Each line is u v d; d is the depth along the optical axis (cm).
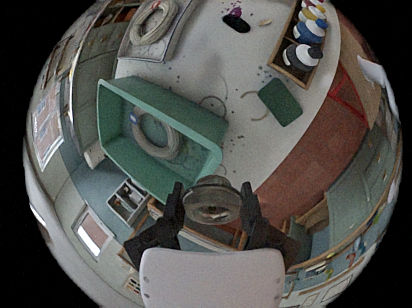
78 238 70.1
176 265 6.0
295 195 138.6
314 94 22.9
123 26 62.0
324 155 101.4
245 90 29.6
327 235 101.6
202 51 27.0
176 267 5.8
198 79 31.7
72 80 47.2
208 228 206.5
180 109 28.6
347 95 58.6
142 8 15.2
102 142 39.9
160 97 29.4
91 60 60.8
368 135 47.8
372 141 38.6
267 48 21.7
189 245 173.3
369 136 45.5
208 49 26.3
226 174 45.0
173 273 5.3
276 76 24.9
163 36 25.8
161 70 33.0
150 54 30.2
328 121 84.6
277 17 14.2
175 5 16.8
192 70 30.8
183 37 25.5
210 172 25.6
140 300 46.4
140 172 42.4
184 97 35.1
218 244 159.0
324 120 86.4
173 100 30.8
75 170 150.1
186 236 175.1
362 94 15.1
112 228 135.2
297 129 29.4
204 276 5.4
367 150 49.0
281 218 167.6
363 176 49.3
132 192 190.5
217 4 16.2
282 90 23.6
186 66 30.5
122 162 41.4
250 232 10.1
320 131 93.2
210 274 5.5
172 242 8.1
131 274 87.2
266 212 170.2
